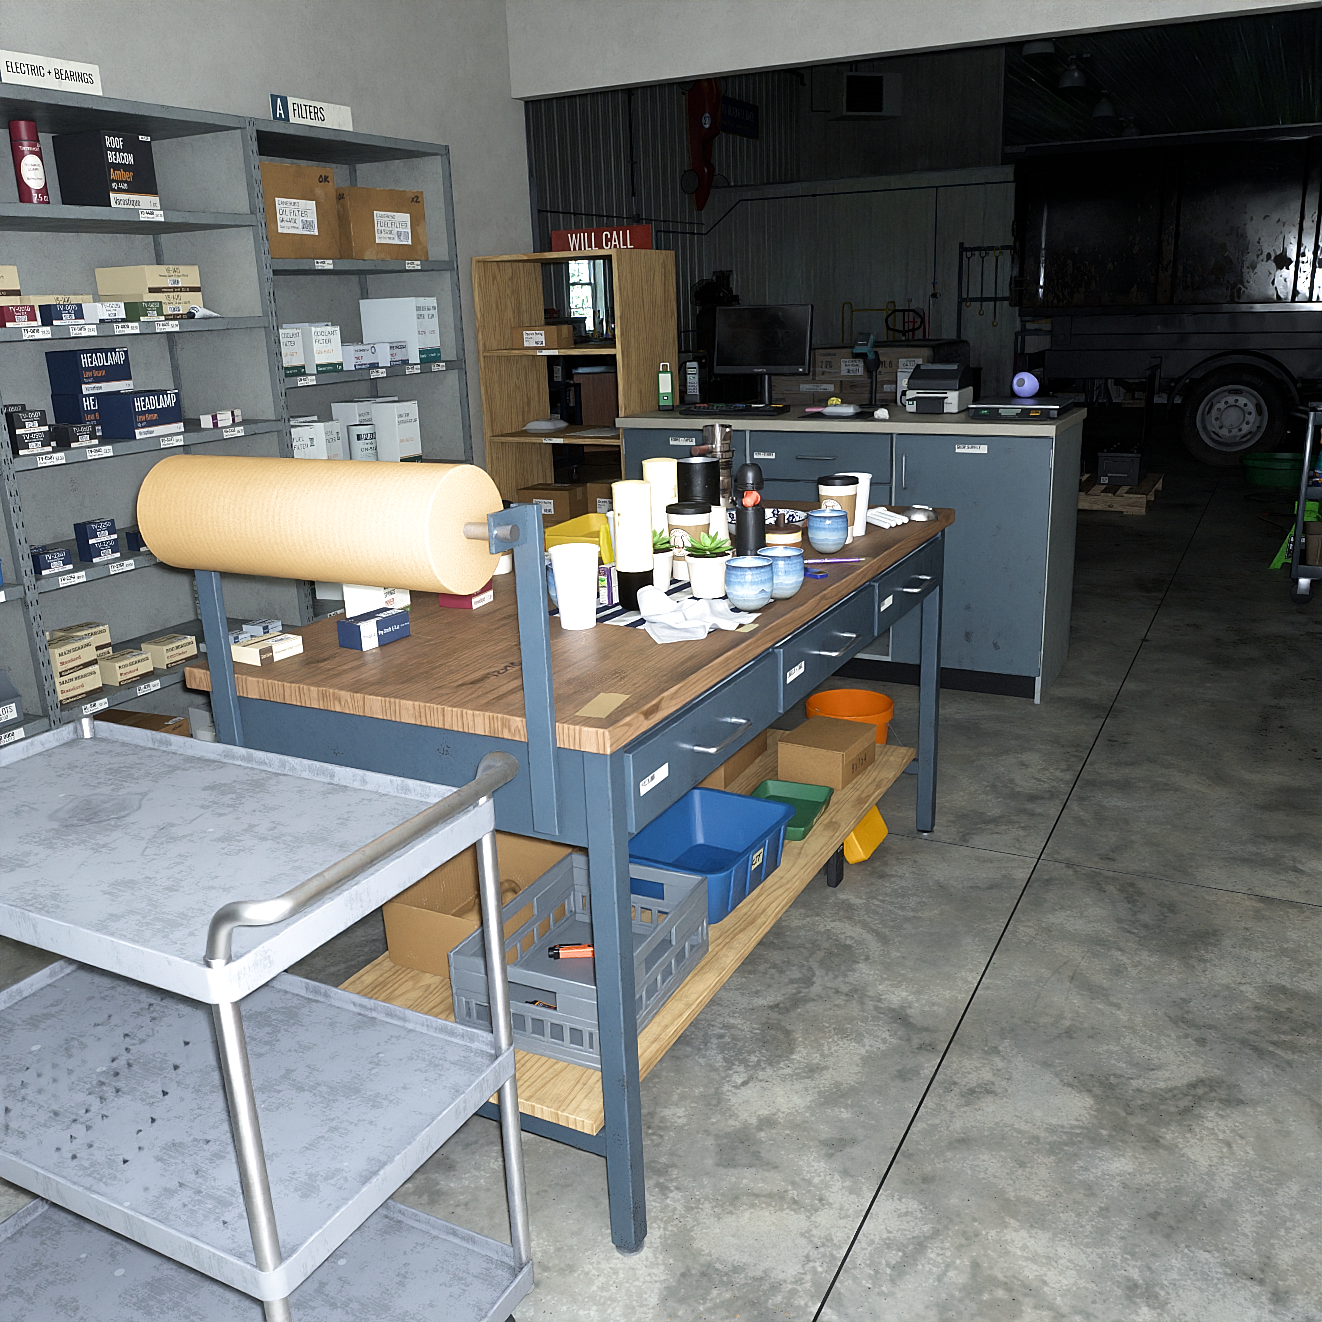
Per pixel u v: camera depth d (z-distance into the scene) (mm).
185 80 3702
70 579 3017
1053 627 4440
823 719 3267
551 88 5082
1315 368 9675
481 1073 1549
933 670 3196
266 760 1644
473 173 5008
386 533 1477
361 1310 1621
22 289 3278
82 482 3509
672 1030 2083
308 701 1843
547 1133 1919
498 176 5161
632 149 15101
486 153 5071
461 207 4963
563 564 2053
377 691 1797
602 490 5182
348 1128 1452
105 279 3425
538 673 1604
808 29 4539
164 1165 1397
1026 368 10046
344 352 3905
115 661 3229
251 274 3500
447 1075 1547
